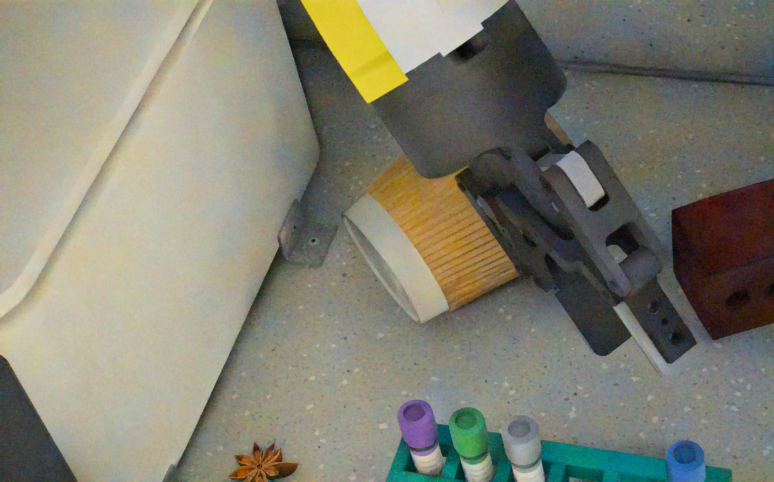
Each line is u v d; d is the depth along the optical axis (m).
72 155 0.691
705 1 0.917
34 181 0.678
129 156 0.727
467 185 0.746
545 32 0.970
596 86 0.968
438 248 0.811
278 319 0.879
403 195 0.818
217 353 0.836
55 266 0.679
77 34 0.742
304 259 0.904
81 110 0.705
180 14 0.759
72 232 0.690
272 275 0.902
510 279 0.845
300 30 1.030
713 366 0.813
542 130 0.657
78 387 0.706
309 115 0.924
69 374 0.698
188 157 0.782
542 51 0.672
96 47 0.733
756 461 0.771
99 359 0.720
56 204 0.676
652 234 0.636
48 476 0.688
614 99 0.958
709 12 0.922
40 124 0.702
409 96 0.656
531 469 0.714
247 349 0.868
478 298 0.868
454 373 0.836
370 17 0.649
